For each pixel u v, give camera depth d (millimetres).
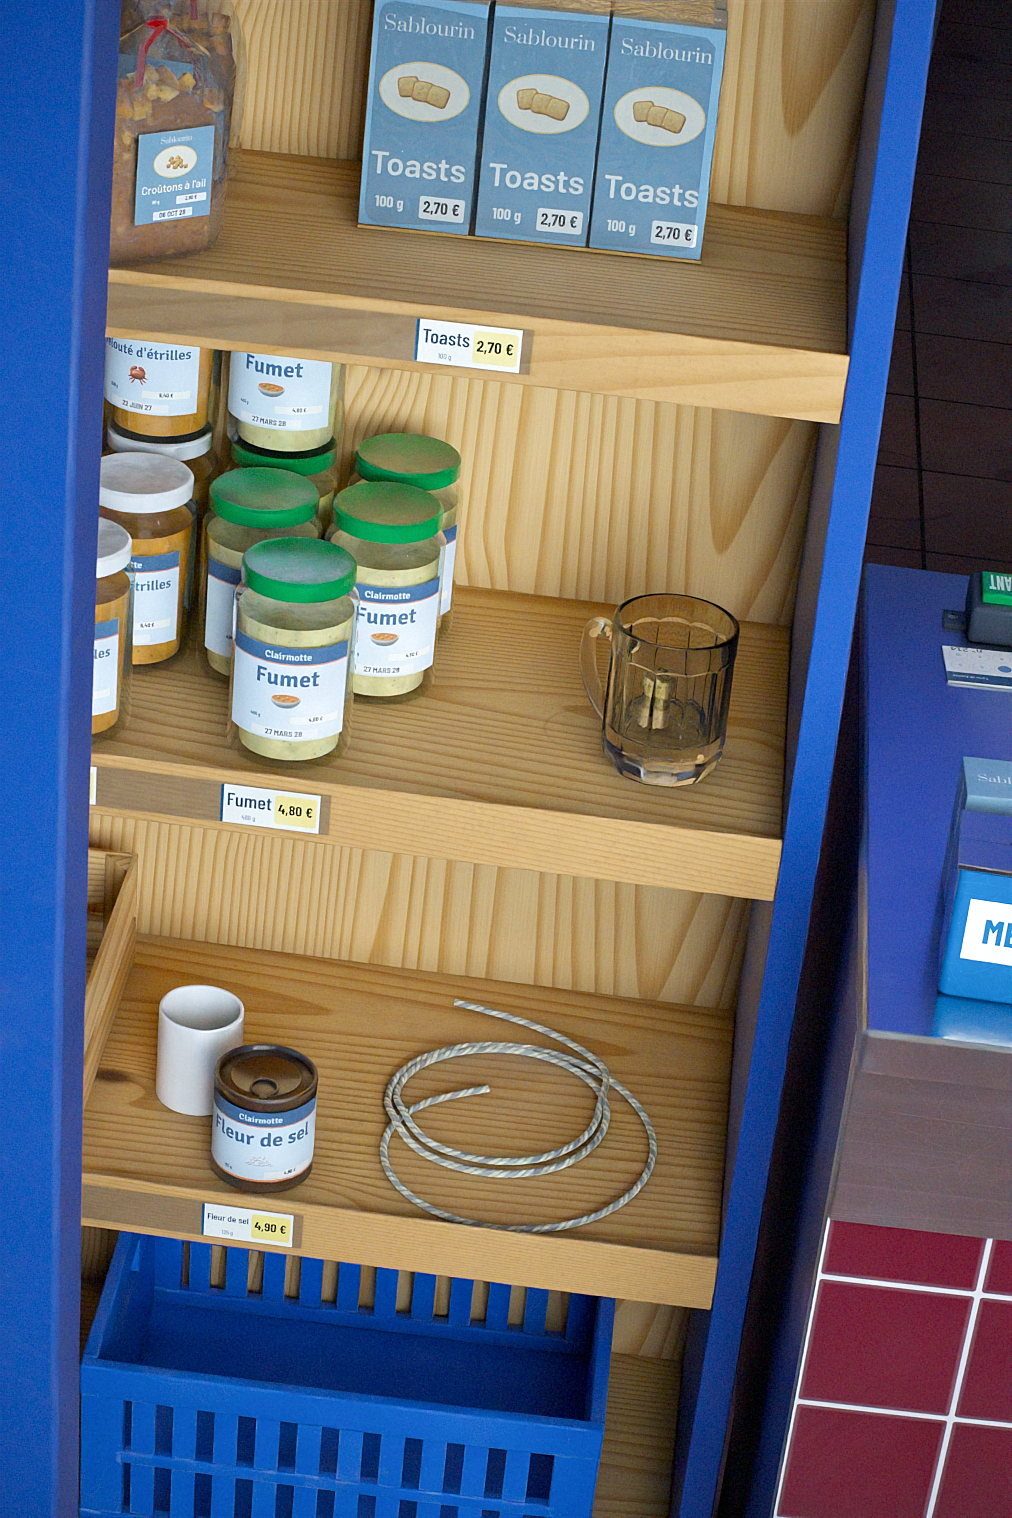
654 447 2330
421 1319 2696
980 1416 1979
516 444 2339
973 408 5093
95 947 2517
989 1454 1992
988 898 1840
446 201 2107
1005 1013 1863
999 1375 1962
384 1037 2466
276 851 2518
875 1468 2006
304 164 2229
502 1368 2674
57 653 945
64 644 944
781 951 2112
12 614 940
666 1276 2247
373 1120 2368
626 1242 2265
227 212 2126
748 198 2234
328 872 2523
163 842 2524
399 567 2174
